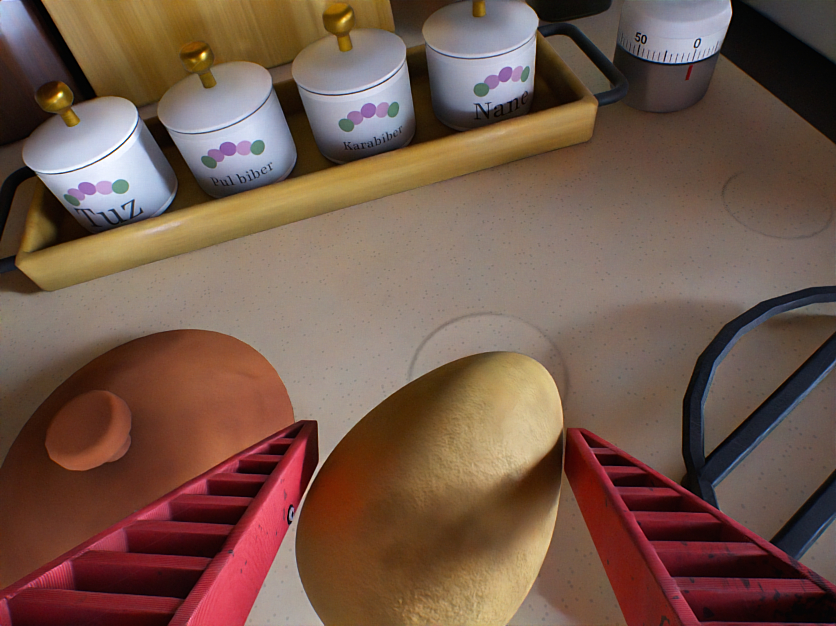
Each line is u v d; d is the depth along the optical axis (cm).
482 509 11.6
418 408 12.6
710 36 29.6
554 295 26.8
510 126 30.7
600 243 28.4
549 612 19.0
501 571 11.7
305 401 25.2
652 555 8.6
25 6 35.9
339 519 12.0
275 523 10.7
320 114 30.7
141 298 30.3
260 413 23.4
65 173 28.4
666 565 8.7
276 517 10.8
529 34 29.7
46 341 29.4
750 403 22.4
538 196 30.9
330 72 29.3
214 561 8.3
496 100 31.7
